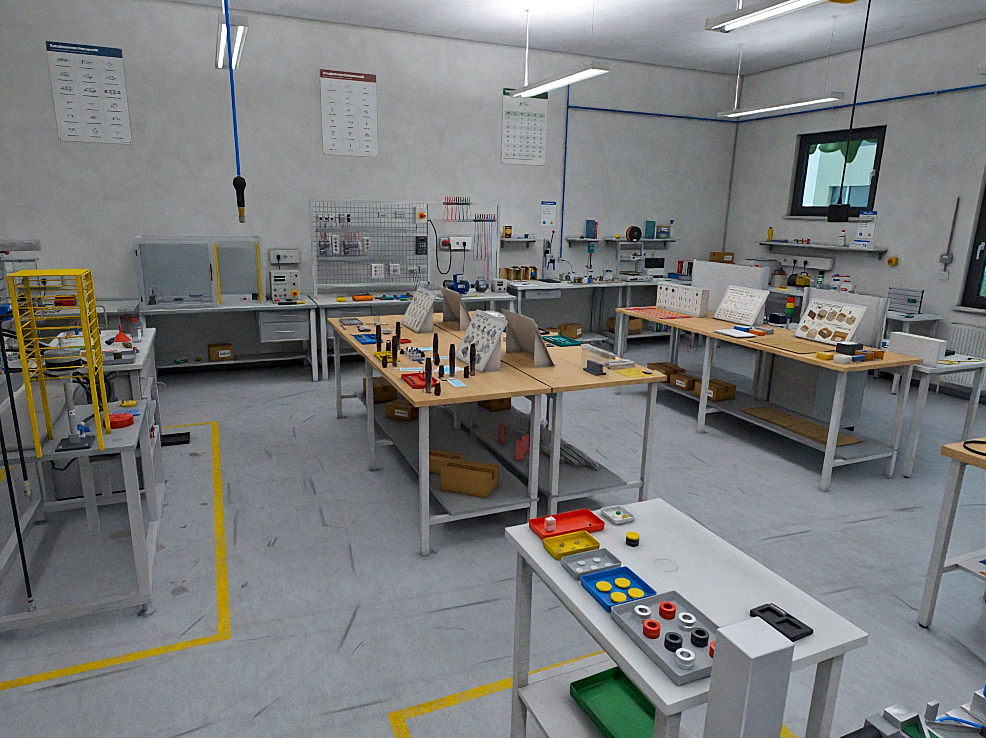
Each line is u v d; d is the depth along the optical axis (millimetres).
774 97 8312
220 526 3612
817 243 7898
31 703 2319
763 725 1182
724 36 6821
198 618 2811
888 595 3091
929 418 5823
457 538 3537
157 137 6232
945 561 2832
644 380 3622
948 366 4328
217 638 2685
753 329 5013
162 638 2678
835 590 3123
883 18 6085
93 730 2207
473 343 3556
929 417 5852
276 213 6821
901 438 5283
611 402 6102
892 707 1152
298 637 2702
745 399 5515
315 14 6343
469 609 2914
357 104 6882
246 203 6682
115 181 6180
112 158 6127
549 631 2774
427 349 4188
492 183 7702
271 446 4817
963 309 6388
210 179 6498
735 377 6244
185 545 3405
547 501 4008
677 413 5812
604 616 1586
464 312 4889
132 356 3899
